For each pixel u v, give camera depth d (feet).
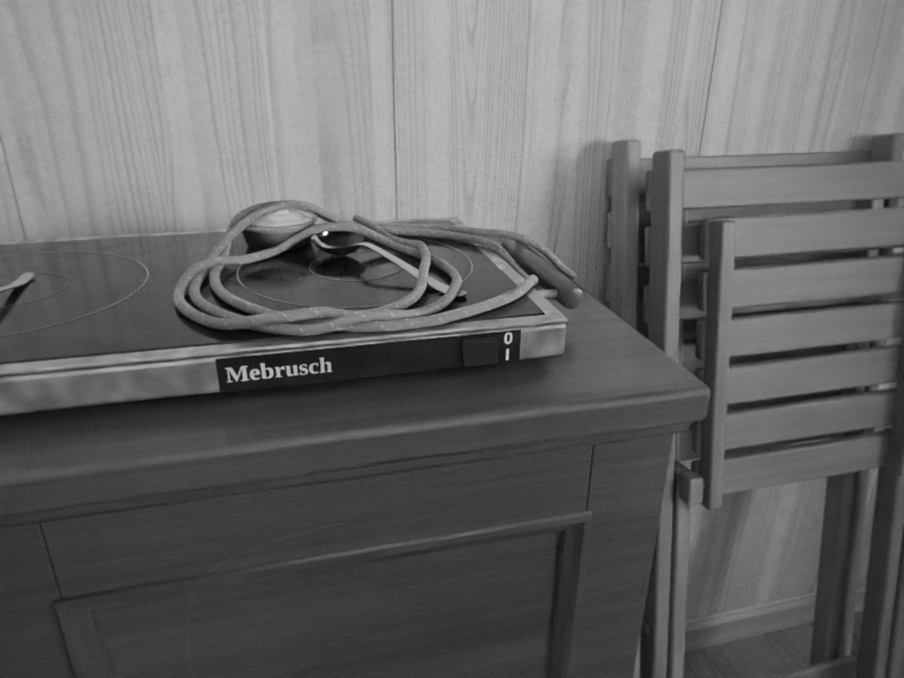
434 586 1.654
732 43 2.742
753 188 2.679
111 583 1.392
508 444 1.429
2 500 1.195
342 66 2.408
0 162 2.257
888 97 3.027
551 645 1.840
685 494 2.685
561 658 1.845
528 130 2.671
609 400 1.460
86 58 2.203
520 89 2.600
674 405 1.501
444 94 2.535
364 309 1.571
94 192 2.366
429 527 1.545
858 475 3.300
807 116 2.961
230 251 1.984
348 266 1.865
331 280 1.756
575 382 1.528
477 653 1.786
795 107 2.929
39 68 2.181
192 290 1.608
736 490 2.802
